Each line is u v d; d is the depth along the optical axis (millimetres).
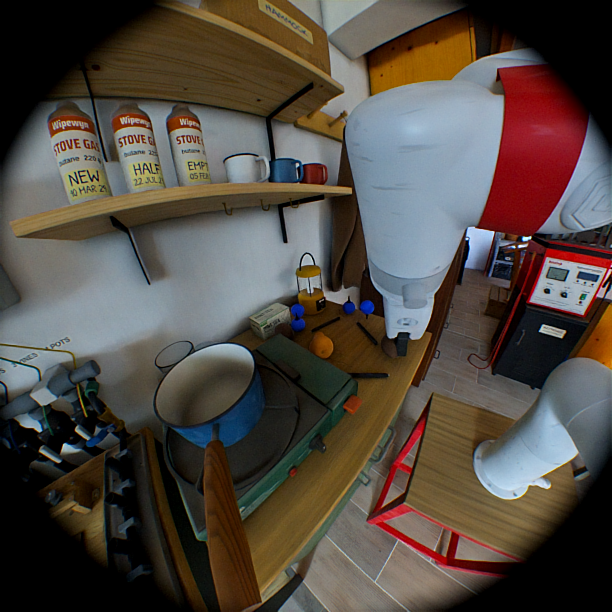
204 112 364
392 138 54
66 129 129
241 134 456
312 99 410
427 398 1112
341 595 354
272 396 309
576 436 107
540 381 856
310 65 287
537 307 810
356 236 766
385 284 149
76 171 158
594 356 741
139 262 358
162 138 324
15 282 189
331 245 918
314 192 416
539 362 842
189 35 157
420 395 1145
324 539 541
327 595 358
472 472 258
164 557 136
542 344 808
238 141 458
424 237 88
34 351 228
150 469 264
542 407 168
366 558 458
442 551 417
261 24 198
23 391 210
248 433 223
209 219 476
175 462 201
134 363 408
